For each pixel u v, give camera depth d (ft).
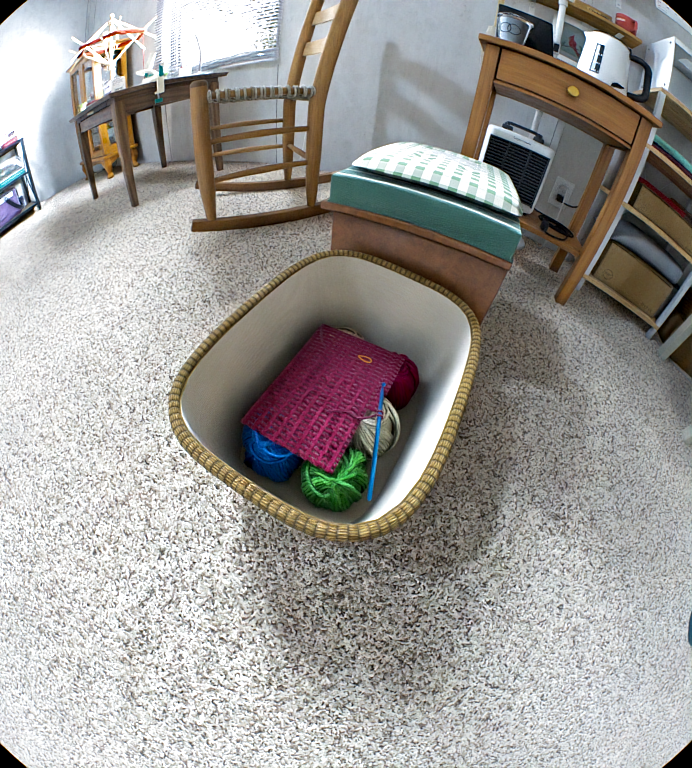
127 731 0.378
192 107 1.346
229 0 1.619
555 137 2.106
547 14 0.834
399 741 0.559
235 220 2.296
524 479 1.295
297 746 0.537
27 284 1.956
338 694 0.703
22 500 0.879
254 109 3.375
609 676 0.577
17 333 1.542
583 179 2.281
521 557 1.057
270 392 1.148
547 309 2.220
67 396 1.298
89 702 0.403
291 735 0.571
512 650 0.797
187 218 2.642
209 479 1.184
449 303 1.181
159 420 1.301
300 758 0.496
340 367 1.254
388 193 1.058
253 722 0.583
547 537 1.106
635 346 2.162
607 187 2.147
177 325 1.689
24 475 0.960
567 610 0.876
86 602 0.731
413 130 2.919
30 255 2.359
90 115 1.990
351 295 1.412
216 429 1.036
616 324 2.335
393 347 1.503
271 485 1.154
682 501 1.165
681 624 0.585
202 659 0.722
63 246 2.407
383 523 0.612
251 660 0.765
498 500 1.222
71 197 3.884
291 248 2.304
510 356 1.795
